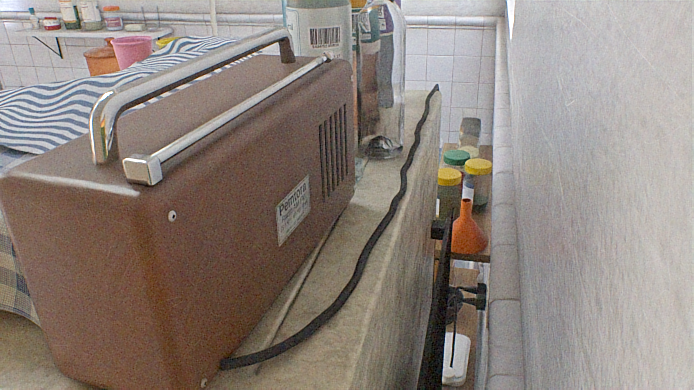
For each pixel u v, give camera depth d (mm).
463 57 2272
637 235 188
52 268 258
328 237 442
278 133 323
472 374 1296
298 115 347
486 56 2249
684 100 155
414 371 729
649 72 191
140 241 230
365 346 343
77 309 265
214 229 271
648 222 178
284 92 350
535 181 527
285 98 342
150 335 254
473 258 963
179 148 251
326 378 306
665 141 168
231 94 350
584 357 253
